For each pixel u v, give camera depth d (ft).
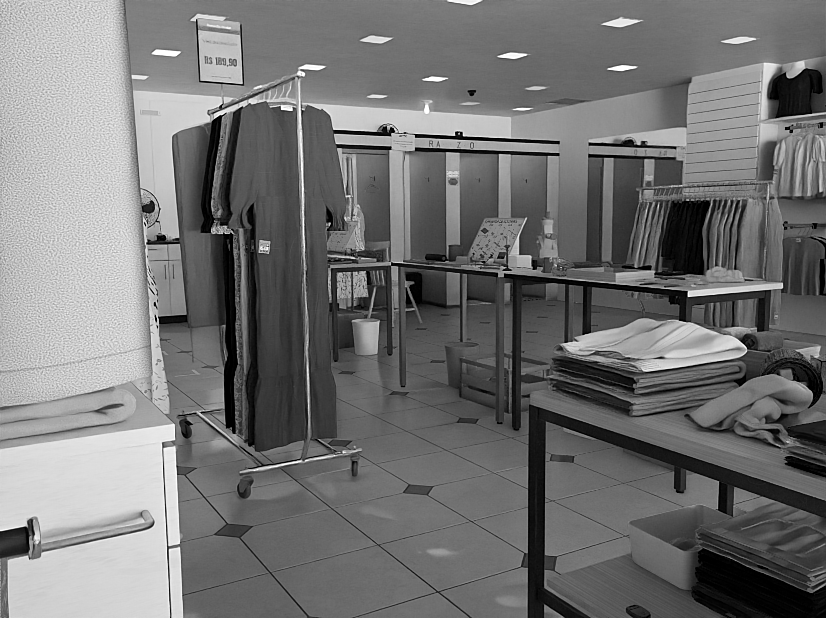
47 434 3.657
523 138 35.383
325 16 17.599
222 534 9.309
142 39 19.774
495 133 35.705
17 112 1.081
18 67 1.078
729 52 22.226
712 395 5.376
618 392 5.216
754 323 19.108
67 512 3.606
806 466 4.004
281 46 20.644
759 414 4.540
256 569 8.378
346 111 31.828
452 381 17.053
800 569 4.894
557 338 23.604
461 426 13.905
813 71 22.796
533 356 20.666
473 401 15.687
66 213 1.124
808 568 4.872
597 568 6.160
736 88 24.556
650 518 6.372
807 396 4.602
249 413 10.809
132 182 1.208
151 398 10.069
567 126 32.795
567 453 12.285
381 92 28.431
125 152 1.195
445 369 19.052
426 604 7.583
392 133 29.146
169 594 3.892
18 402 1.106
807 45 21.519
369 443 12.929
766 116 24.161
